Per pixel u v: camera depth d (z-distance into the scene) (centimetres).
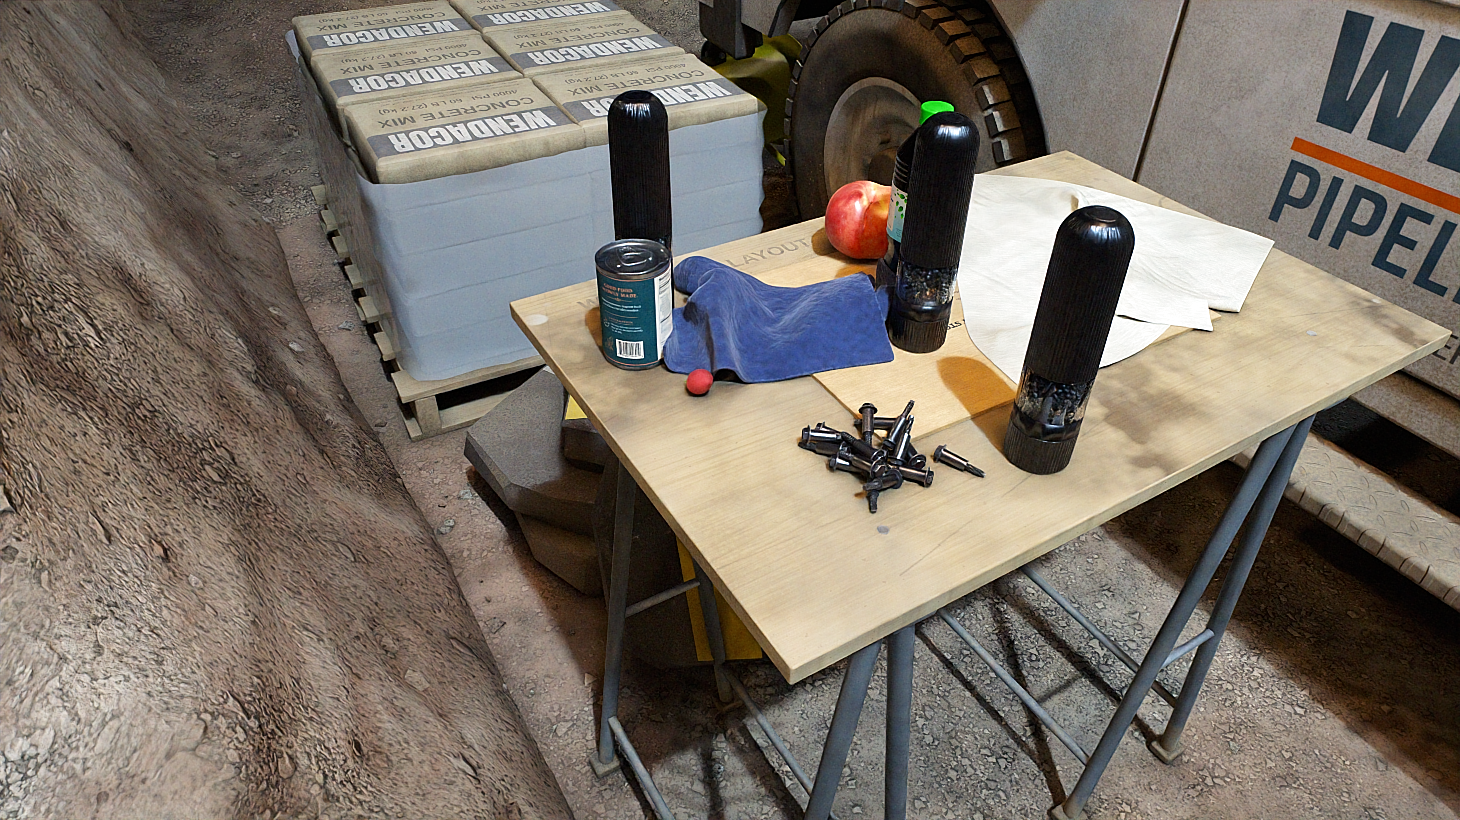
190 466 127.0
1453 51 110.6
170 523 110.7
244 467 140.7
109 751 86.3
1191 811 138.9
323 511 150.7
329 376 210.5
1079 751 132.1
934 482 75.9
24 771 82.5
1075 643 162.7
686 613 139.8
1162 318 94.6
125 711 88.0
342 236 247.4
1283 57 127.5
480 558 175.7
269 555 128.0
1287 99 128.8
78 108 197.8
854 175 227.0
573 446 161.2
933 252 82.7
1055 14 157.7
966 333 92.4
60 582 88.3
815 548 70.0
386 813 108.2
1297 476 137.5
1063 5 155.8
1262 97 131.6
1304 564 178.1
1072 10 154.6
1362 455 203.8
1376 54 117.6
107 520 100.6
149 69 306.2
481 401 210.3
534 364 205.3
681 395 84.4
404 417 205.4
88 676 87.0
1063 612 168.1
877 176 215.1
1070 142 163.2
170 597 99.8
